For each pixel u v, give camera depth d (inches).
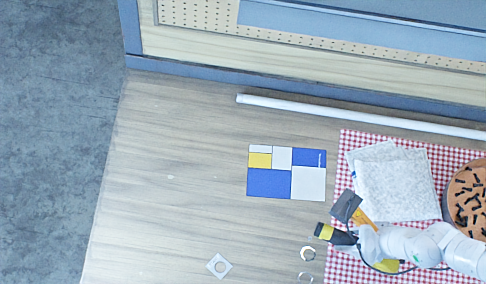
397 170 87.97
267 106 90.64
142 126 89.61
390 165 88.12
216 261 84.90
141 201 86.74
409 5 51.85
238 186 87.84
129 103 90.44
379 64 83.36
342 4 51.63
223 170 88.36
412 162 88.55
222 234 85.97
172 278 84.14
